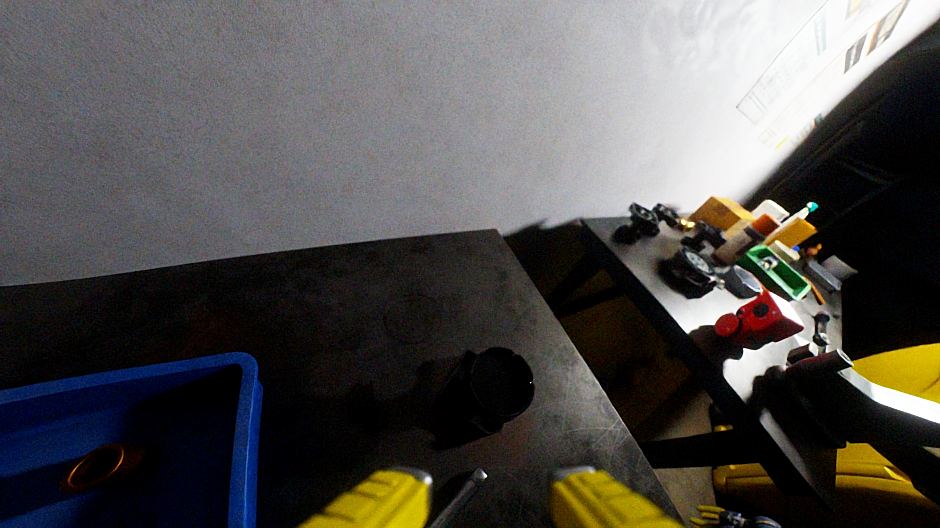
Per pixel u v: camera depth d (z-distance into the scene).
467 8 0.252
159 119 0.207
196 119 0.223
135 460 0.146
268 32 0.200
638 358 1.286
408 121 0.331
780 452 0.332
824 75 0.649
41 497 0.136
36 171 0.190
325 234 0.419
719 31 0.387
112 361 0.195
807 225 0.876
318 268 0.340
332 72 0.251
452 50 0.282
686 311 0.507
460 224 0.547
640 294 0.549
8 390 0.134
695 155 0.730
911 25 0.633
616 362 1.231
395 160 0.368
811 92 0.704
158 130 0.212
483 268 0.427
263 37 0.202
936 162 2.126
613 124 0.488
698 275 0.545
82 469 0.131
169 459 0.167
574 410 0.301
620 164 0.610
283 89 0.243
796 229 0.912
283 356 0.254
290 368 0.249
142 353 0.209
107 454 0.142
